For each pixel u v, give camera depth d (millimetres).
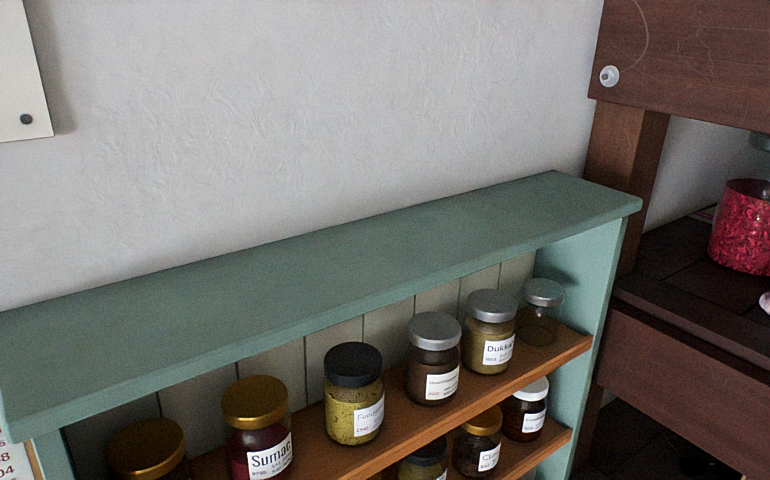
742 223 1013
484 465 910
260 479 634
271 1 560
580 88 925
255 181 621
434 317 784
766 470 811
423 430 728
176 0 507
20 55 443
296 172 649
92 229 534
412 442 722
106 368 435
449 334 747
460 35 726
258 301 532
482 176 853
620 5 821
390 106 698
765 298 904
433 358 745
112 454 544
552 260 973
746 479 1127
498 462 963
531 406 969
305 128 636
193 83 542
